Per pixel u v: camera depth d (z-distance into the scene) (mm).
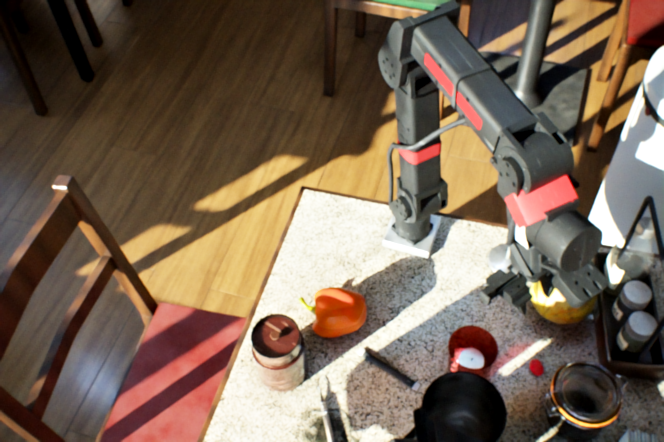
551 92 2476
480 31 2726
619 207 1743
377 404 1052
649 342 970
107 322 2026
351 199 1297
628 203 1703
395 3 2137
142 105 2582
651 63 1551
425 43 854
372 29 2773
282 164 2362
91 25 2719
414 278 1184
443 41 849
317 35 2771
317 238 1247
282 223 2209
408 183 1088
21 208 2311
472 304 1147
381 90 2555
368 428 1031
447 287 1170
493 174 2280
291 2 2913
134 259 2157
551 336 1104
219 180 2335
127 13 2934
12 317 1118
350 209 1283
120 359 1951
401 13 2148
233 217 2235
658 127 1510
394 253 1218
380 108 2498
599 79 2504
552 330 1110
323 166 2345
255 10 2894
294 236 1253
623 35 2013
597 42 2646
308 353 1111
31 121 2564
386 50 922
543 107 2433
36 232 1153
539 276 868
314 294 1177
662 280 1154
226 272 2108
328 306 1081
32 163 2434
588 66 2568
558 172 769
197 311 1493
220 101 2570
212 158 2398
